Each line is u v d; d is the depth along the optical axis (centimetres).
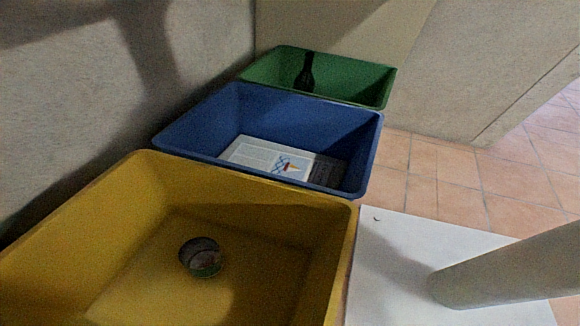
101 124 50.2
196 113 60.2
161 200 60.5
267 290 55.3
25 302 37.4
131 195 50.4
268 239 63.9
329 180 73.7
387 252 69.4
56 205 48.3
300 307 48.6
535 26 71.5
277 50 91.1
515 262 42.1
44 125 40.8
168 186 57.1
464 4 72.3
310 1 79.7
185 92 70.3
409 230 75.0
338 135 74.5
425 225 76.7
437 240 73.3
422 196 86.4
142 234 58.1
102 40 43.9
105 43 44.5
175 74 63.8
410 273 65.7
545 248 37.9
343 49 88.6
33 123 39.3
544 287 39.3
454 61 84.8
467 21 75.2
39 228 35.8
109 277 52.6
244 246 62.1
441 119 103.3
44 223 36.4
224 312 51.7
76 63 41.5
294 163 76.5
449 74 88.5
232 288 55.0
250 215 57.3
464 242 73.5
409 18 75.6
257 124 80.9
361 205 80.2
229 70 87.5
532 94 85.5
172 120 70.0
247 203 53.1
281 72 101.2
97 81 46.0
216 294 53.9
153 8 50.5
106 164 55.3
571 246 34.6
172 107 67.8
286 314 52.3
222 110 71.0
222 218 63.1
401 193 86.6
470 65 84.3
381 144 105.1
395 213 79.0
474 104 94.4
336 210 45.7
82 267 45.1
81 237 42.7
